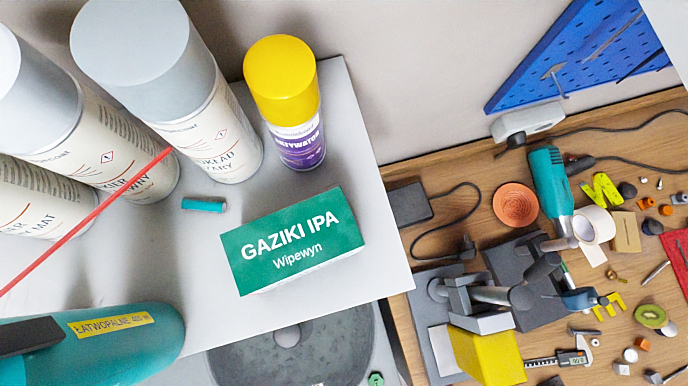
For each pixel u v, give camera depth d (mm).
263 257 308
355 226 314
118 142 285
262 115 281
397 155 891
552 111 814
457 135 869
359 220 381
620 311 895
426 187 965
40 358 188
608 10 472
